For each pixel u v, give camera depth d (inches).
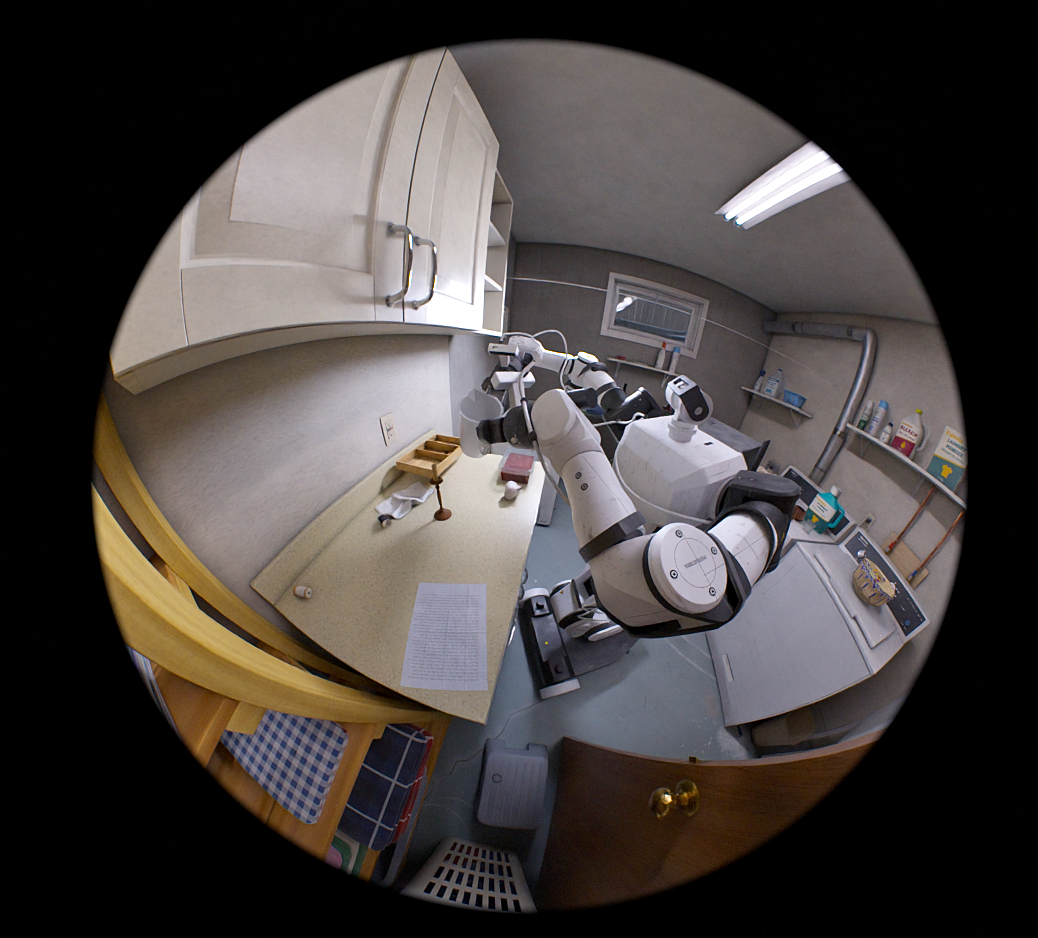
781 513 7.94
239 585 9.09
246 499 10.52
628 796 6.83
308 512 17.44
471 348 49.26
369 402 24.00
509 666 37.75
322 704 5.19
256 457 11.22
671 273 52.39
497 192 20.37
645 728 25.87
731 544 6.87
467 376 51.06
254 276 2.90
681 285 53.77
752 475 10.77
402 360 27.96
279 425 13.03
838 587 13.98
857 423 22.55
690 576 5.25
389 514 24.90
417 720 14.47
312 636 11.49
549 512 70.25
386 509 25.80
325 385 17.07
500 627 16.13
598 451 10.34
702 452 13.70
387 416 27.73
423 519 25.47
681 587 5.05
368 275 8.16
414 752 10.93
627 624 7.78
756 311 49.09
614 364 75.13
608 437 91.33
